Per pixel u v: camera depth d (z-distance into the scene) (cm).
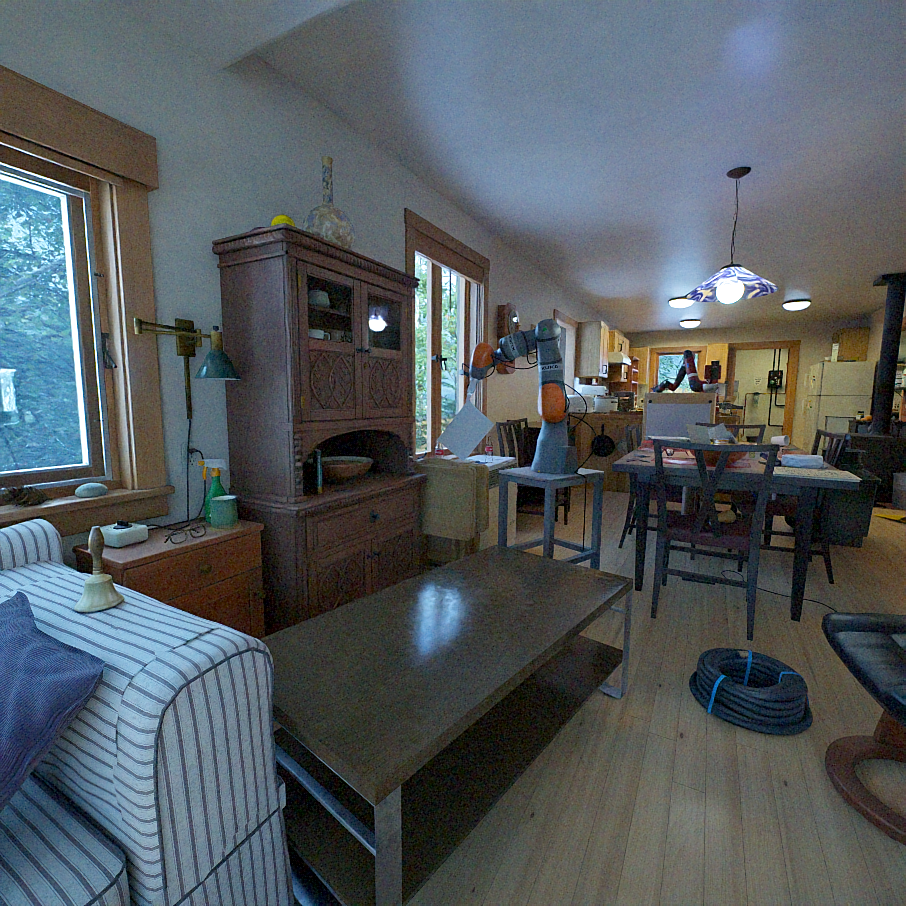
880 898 102.4
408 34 175.8
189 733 72.7
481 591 155.9
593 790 130.1
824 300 634.8
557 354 254.5
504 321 395.6
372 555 200.5
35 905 63.1
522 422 476.3
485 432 277.4
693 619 232.1
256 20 151.1
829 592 266.0
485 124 233.1
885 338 517.2
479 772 115.7
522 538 365.2
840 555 330.0
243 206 185.7
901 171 277.8
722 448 209.4
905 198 314.7
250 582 161.5
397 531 220.3
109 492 151.9
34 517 130.4
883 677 116.6
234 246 167.4
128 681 72.8
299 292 164.8
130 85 148.3
